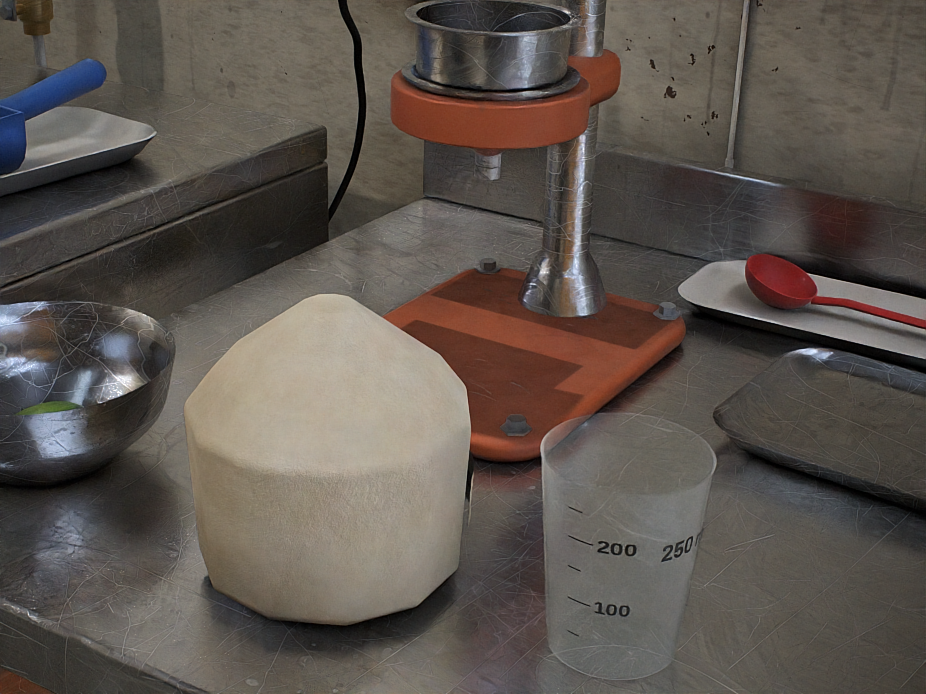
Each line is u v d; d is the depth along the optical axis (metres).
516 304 0.958
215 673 0.618
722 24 1.061
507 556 0.708
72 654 0.643
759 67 1.057
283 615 0.639
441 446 0.629
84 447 0.722
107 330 0.827
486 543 0.719
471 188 1.178
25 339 0.826
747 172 1.059
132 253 1.013
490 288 0.982
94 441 0.723
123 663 0.626
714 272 1.042
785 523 0.745
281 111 1.307
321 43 1.258
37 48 1.348
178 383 0.871
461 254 1.085
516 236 1.125
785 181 1.042
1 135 0.976
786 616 0.670
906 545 0.729
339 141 1.284
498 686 0.616
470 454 0.688
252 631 0.646
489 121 0.770
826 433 0.832
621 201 1.109
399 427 0.617
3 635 0.667
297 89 1.289
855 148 1.040
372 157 1.271
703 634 0.655
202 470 0.631
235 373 0.633
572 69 0.827
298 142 1.145
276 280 1.026
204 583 0.679
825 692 0.619
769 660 0.638
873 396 0.878
